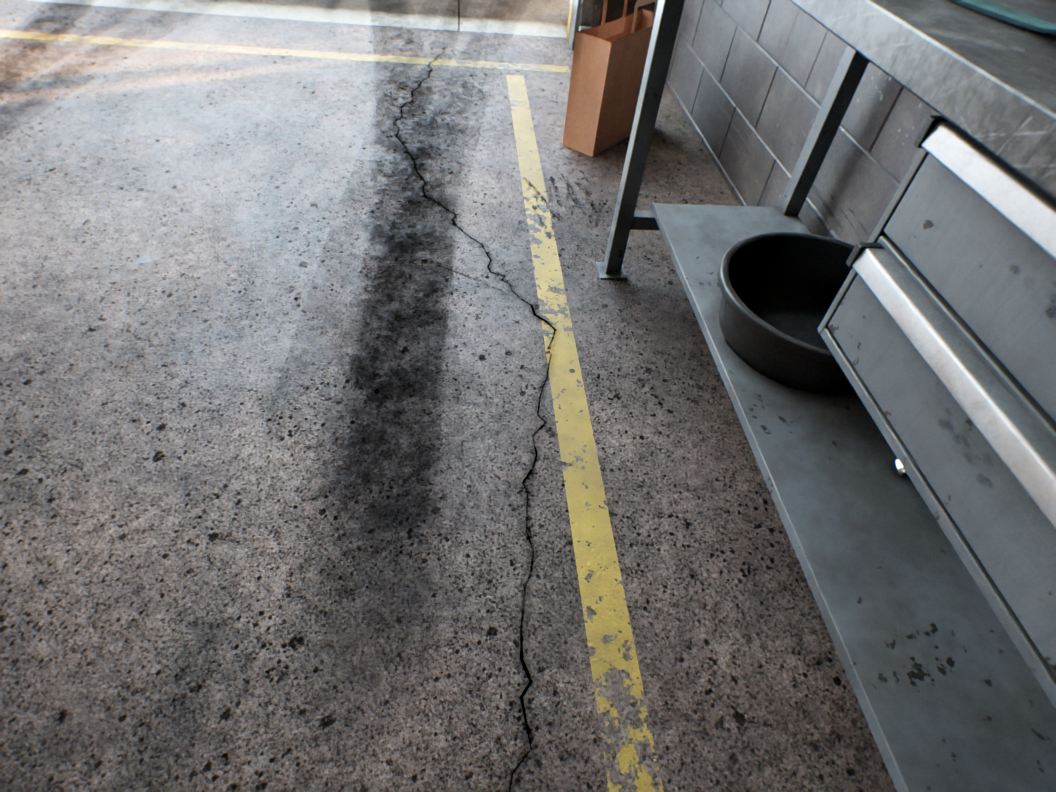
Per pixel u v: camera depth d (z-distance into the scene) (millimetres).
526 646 1001
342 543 1105
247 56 2707
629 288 1718
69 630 967
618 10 2990
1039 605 442
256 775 851
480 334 1533
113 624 978
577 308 1637
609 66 2059
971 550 504
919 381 555
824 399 1158
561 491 1221
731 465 1300
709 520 1200
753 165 2006
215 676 936
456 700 937
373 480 1204
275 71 2614
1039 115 406
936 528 972
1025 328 453
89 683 917
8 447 1195
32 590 1007
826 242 1323
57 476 1158
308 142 2185
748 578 1119
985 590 487
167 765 853
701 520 1198
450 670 967
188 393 1325
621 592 1080
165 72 2513
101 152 2019
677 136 2467
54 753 853
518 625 1025
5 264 1581
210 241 1721
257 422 1284
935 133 511
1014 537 461
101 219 1754
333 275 1655
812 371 1113
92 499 1130
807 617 1075
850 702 981
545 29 3313
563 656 995
